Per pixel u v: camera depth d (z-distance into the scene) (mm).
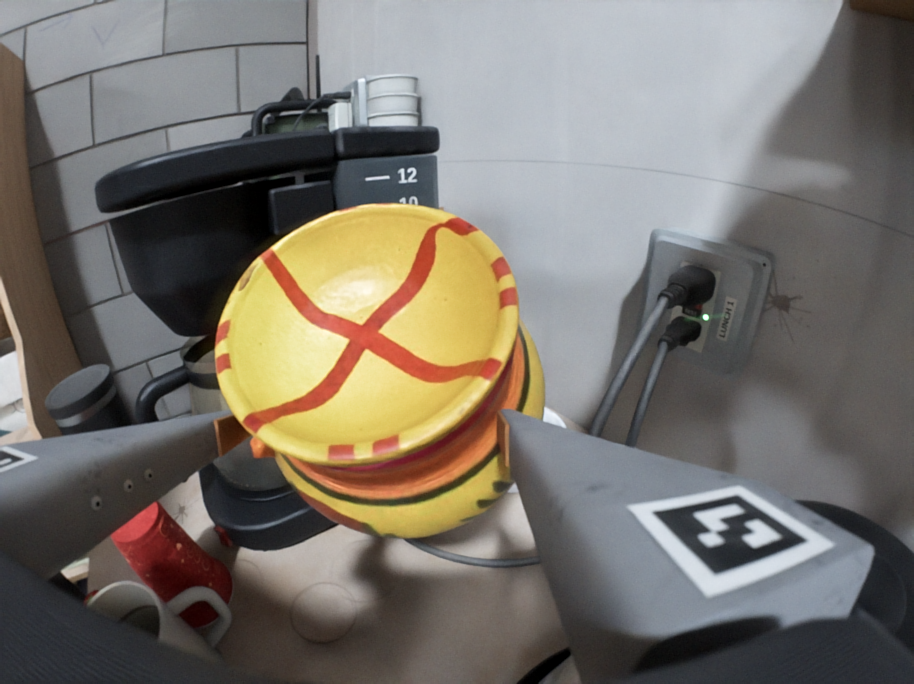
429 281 139
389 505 120
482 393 96
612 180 328
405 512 121
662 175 286
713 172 248
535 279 455
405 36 477
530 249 445
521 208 434
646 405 231
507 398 130
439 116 488
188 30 563
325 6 644
